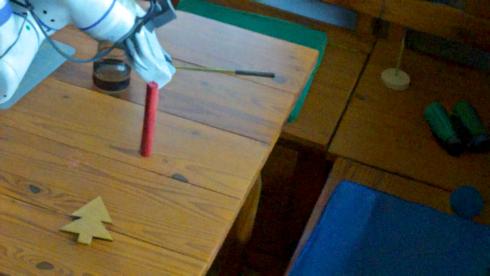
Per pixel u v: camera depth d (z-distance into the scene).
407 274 2.457
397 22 3.057
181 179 2.227
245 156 2.283
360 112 2.898
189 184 2.219
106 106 2.375
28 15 2.159
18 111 2.351
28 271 2.038
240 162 2.270
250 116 2.374
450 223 2.576
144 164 2.253
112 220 2.139
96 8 2.143
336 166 2.744
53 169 2.231
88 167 2.239
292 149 2.895
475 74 3.046
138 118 2.352
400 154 2.788
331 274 2.456
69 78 2.436
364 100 2.934
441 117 2.821
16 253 2.068
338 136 2.825
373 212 2.599
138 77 2.449
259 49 2.544
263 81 2.461
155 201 2.180
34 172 2.222
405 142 2.822
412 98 2.952
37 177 2.213
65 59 2.477
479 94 2.983
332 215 2.593
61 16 2.154
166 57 2.300
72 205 2.162
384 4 3.045
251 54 2.528
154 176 2.229
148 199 2.183
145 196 2.188
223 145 2.304
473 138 2.803
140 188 2.203
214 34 2.575
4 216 2.133
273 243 3.079
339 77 2.998
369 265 2.478
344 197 2.634
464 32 2.992
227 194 2.203
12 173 2.218
